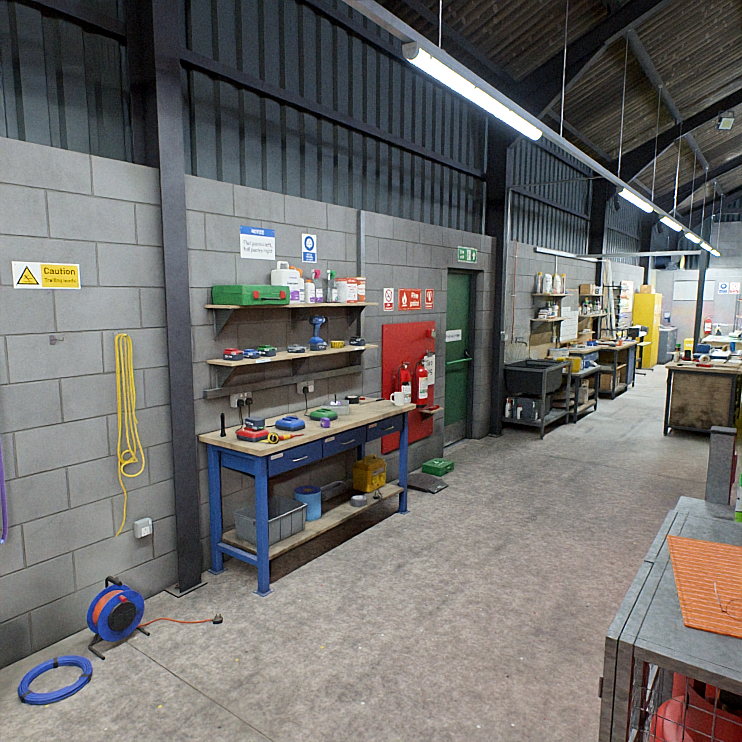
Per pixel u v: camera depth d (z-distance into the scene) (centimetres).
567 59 601.2
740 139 1202.7
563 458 603.0
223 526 364.6
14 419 257.8
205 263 335.6
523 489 506.9
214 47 355.7
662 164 1181.1
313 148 433.5
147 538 319.7
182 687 250.8
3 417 254.0
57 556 279.1
